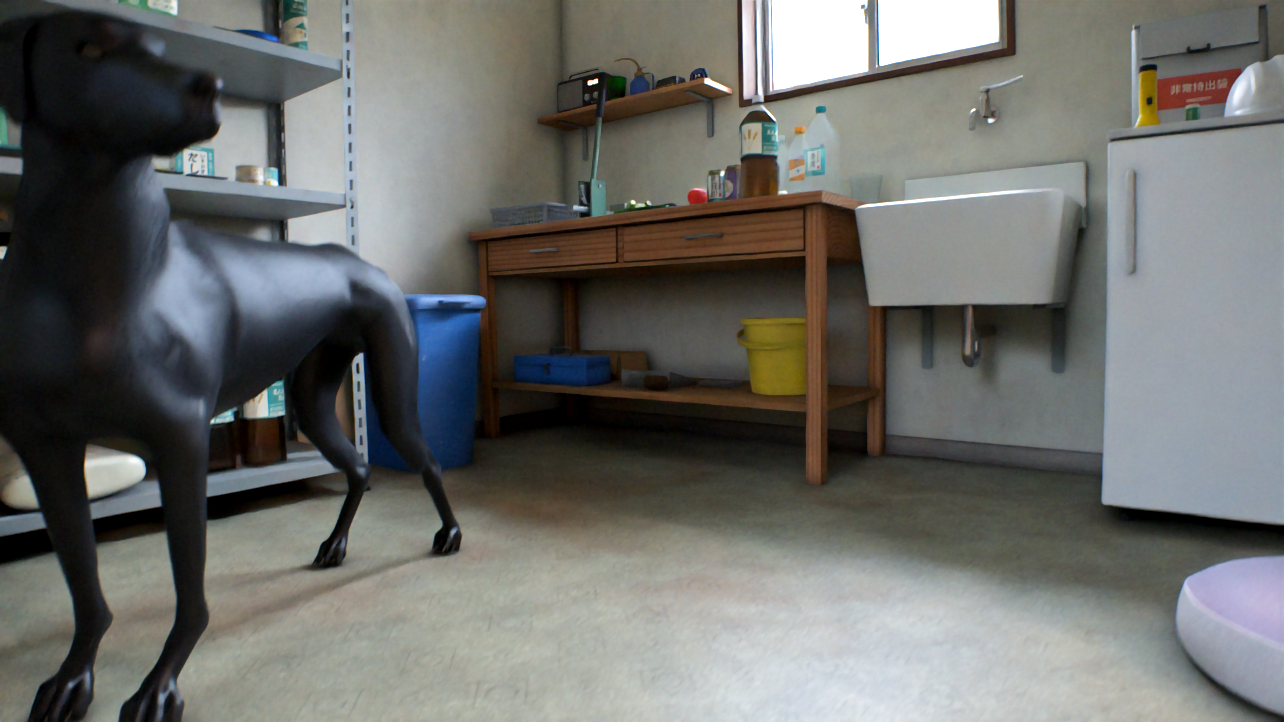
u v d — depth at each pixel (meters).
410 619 1.164
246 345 0.964
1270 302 1.359
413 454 1.385
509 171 2.981
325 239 2.361
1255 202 1.363
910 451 2.368
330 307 1.160
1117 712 0.843
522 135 3.031
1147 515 1.632
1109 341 1.536
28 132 0.690
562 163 3.223
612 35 3.023
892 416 2.405
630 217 2.312
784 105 2.571
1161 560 1.343
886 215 1.902
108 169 0.690
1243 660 0.835
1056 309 2.076
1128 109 1.942
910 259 1.884
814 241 1.971
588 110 2.879
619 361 2.796
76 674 0.866
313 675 0.978
